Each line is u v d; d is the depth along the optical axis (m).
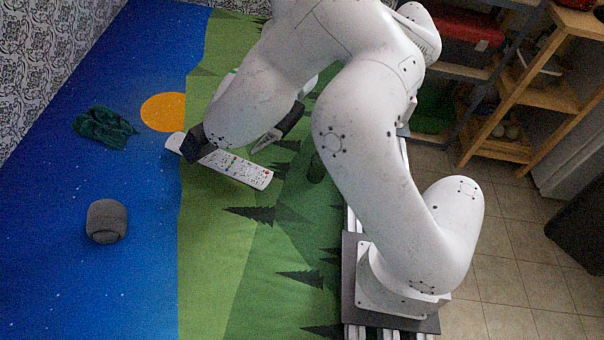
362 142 0.324
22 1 0.710
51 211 0.687
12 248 0.633
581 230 1.643
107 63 0.967
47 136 0.792
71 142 0.792
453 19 1.600
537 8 1.413
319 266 0.708
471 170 2.012
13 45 0.706
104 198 0.722
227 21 1.181
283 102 0.448
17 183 0.711
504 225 1.810
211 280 0.657
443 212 0.431
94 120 0.804
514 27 1.830
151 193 0.747
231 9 1.220
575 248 1.702
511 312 1.526
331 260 0.719
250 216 0.751
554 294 1.612
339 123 0.324
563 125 1.730
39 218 0.675
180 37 1.088
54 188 0.718
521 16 1.783
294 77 0.445
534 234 1.805
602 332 1.533
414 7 0.745
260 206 0.770
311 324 0.638
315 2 0.368
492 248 1.712
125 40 1.039
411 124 1.986
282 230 0.743
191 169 0.799
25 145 0.768
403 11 0.752
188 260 0.673
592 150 1.643
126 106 0.883
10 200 0.687
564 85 1.764
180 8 1.185
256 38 1.147
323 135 0.339
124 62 0.980
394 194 0.342
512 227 1.810
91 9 0.963
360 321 0.618
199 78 0.988
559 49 1.845
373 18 0.366
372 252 0.617
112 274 0.635
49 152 0.767
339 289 0.685
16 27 0.706
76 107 0.856
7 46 0.691
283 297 0.659
